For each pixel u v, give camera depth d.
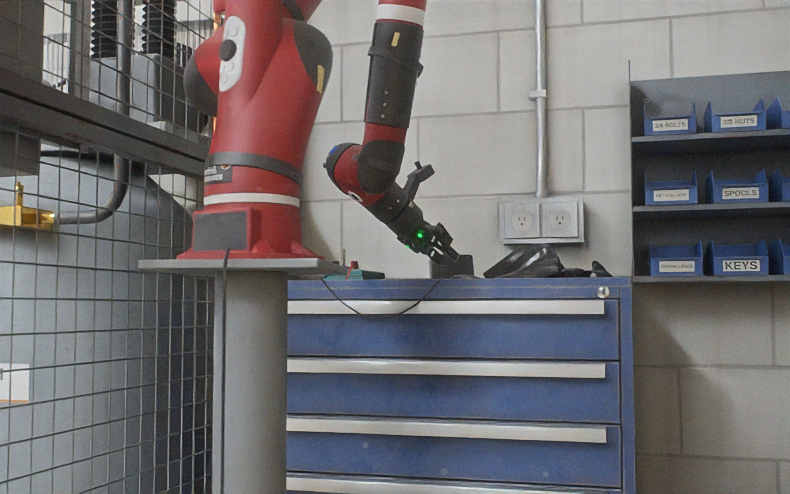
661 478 2.028
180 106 2.021
